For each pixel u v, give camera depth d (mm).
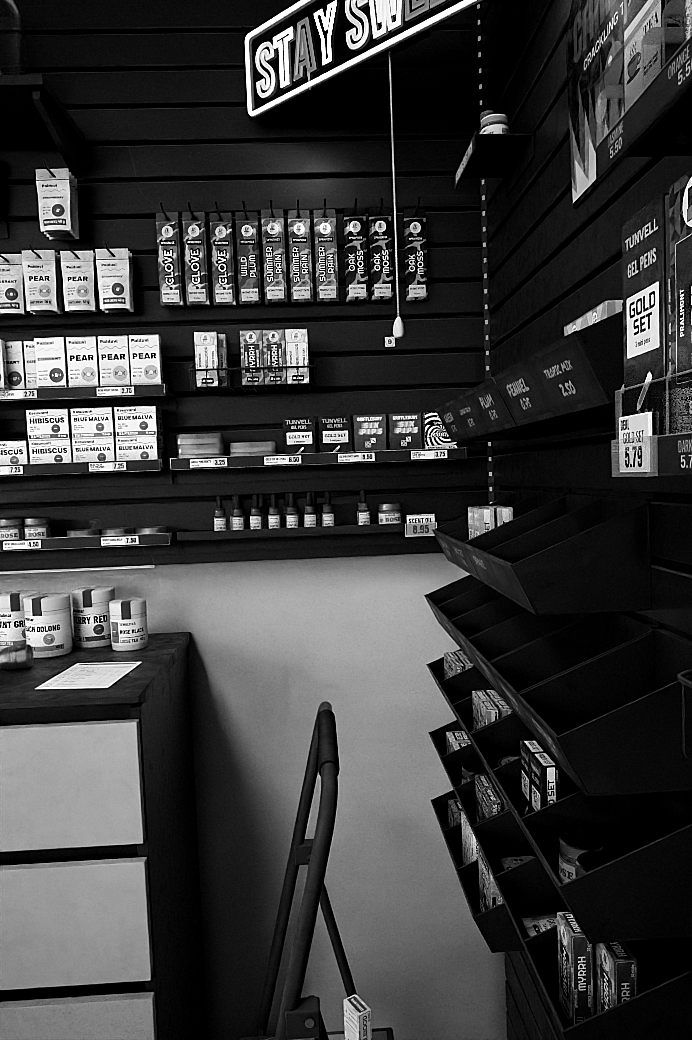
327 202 1603
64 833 1187
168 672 1429
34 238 1580
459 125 1606
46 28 1556
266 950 1722
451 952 1742
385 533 1649
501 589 1027
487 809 1225
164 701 1383
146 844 1215
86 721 1222
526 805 985
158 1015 1237
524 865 1043
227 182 1591
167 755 1390
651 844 743
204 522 1634
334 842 1713
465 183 1614
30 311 1551
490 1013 1756
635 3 542
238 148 1588
